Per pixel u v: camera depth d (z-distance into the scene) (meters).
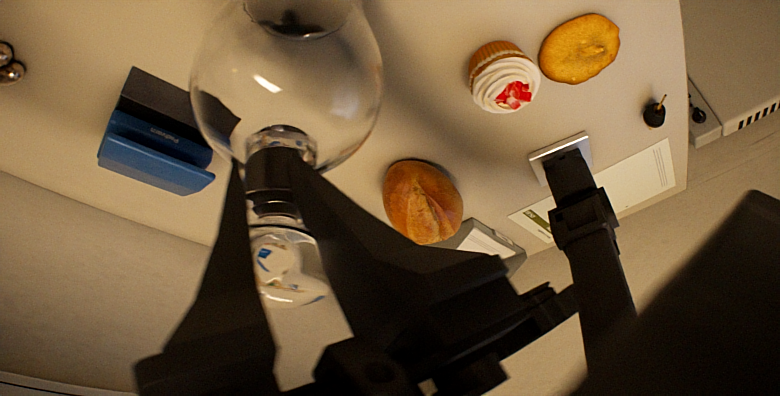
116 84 0.307
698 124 0.648
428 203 0.447
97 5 0.236
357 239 0.109
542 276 0.862
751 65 0.586
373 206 0.561
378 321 0.113
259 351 0.065
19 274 0.357
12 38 0.233
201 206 0.510
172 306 0.525
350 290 0.122
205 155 0.372
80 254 0.438
